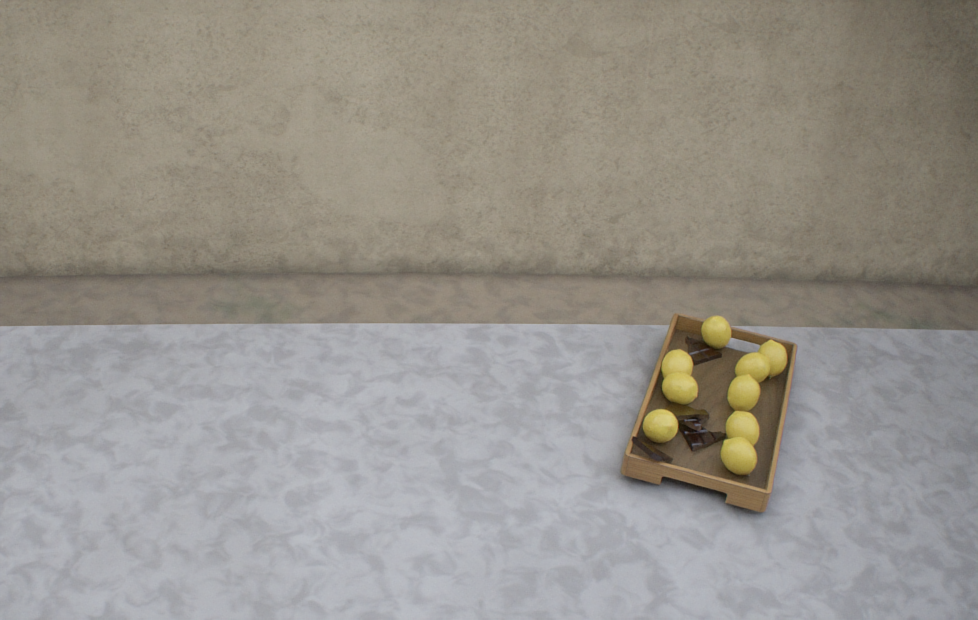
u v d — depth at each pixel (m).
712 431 2.143
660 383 2.258
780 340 2.334
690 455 2.086
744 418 2.074
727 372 2.296
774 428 2.156
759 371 2.223
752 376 2.229
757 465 2.068
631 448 2.044
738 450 2.010
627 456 2.028
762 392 2.246
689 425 2.122
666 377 2.197
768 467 2.064
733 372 2.296
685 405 2.171
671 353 2.236
